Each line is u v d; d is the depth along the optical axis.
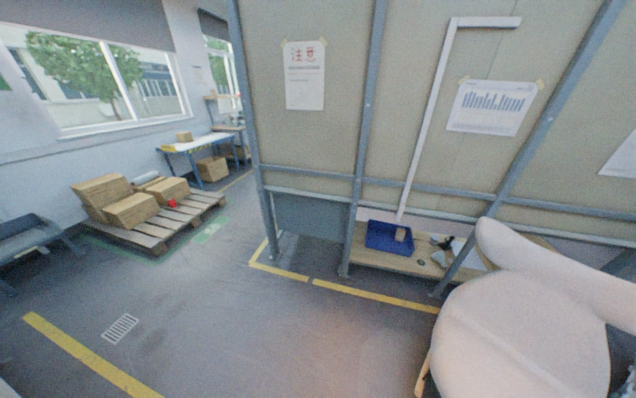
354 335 1.095
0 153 1.267
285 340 1.062
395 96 0.769
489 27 0.577
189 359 0.953
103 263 1.471
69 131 1.666
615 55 0.526
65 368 0.873
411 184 0.928
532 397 0.563
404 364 0.965
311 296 1.317
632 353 0.970
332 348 1.033
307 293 1.336
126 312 1.144
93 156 1.807
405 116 0.797
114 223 1.676
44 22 1.353
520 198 0.822
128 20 1.874
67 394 0.792
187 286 1.338
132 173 2.185
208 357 0.968
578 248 1.751
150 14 2.060
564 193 0.767
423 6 0.601
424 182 0.926
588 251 1.713
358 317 1.191
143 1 1.969
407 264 1.356
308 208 1.328
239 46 0.801
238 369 0.930
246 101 0.928
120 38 1.840
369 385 0.888
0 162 1.263
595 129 0.630
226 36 3.227
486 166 0.806
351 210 1.104
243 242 1.774
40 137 1.448
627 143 0.621
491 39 0.595
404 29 0.647
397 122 0.819
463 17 0.575
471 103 0.704
